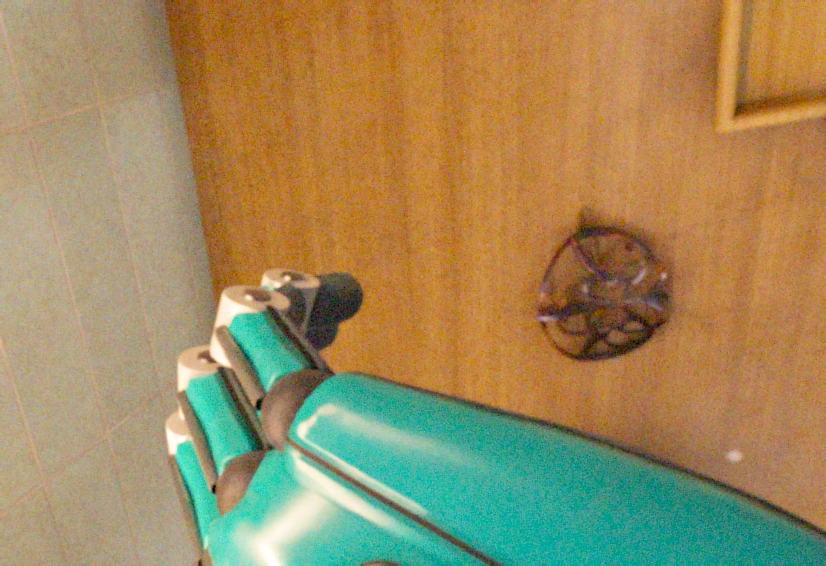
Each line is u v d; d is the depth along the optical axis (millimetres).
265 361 81
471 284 416
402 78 391
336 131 427
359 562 65
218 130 478
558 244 378
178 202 497
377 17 385
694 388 367
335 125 426
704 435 374
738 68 298
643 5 315
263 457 83
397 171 415
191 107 483
